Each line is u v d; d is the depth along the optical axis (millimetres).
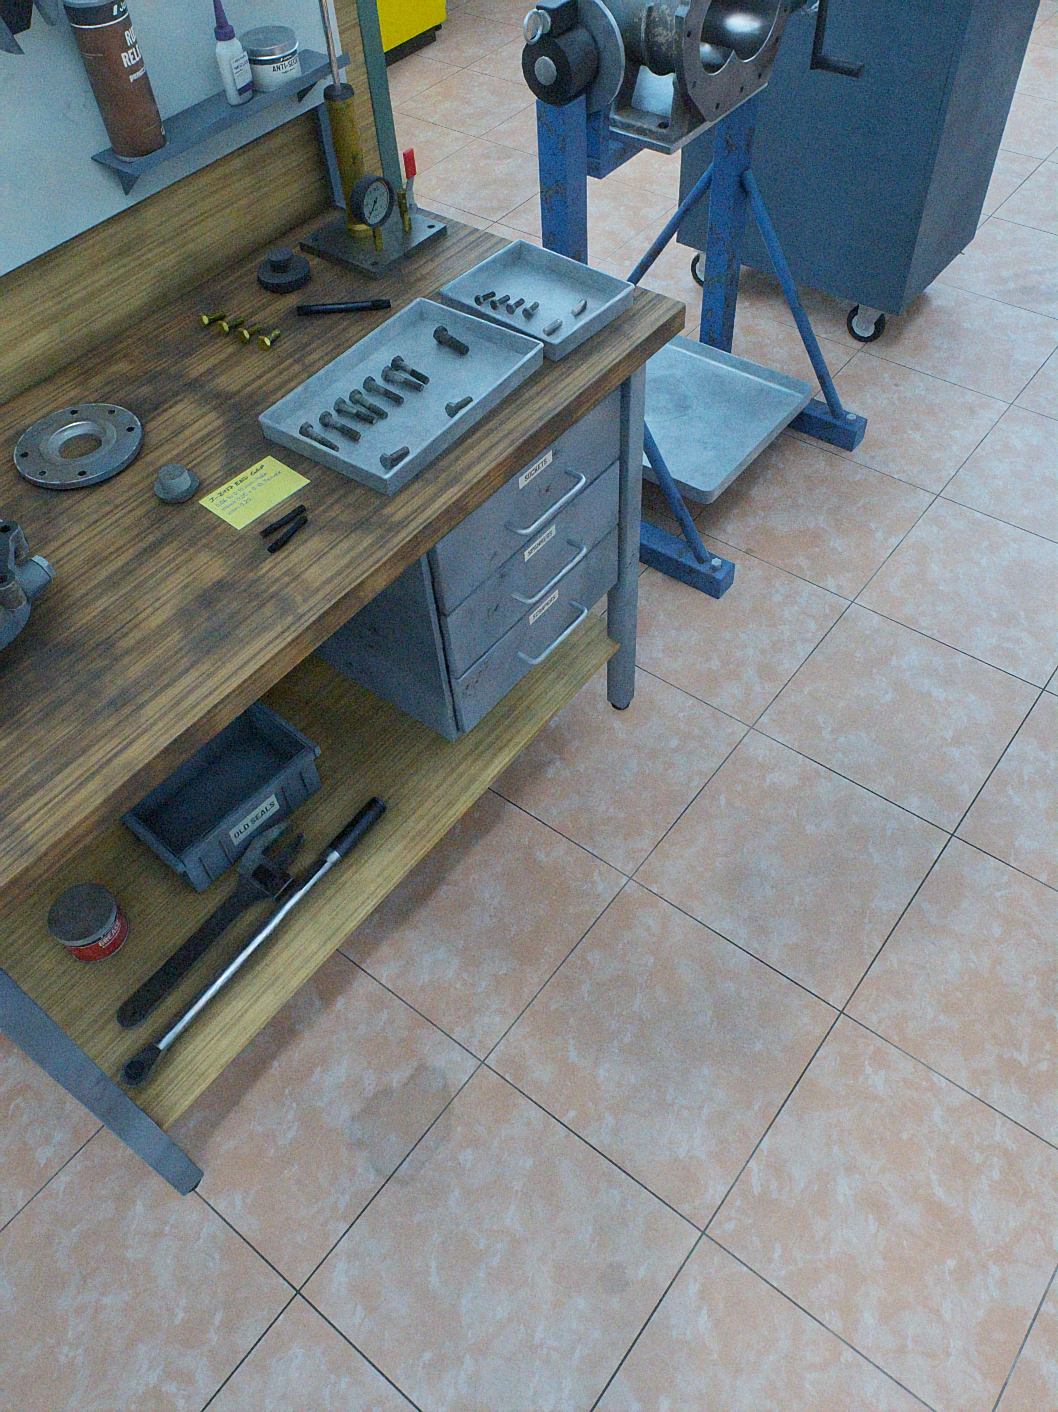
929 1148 1579
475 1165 1597
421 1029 1730
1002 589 2253
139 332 1480
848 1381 1407
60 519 1247
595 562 1703
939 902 1820
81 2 1167
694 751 2039
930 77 2254
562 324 1434
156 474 1289
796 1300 1467
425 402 1344
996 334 2806
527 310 1435
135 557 1201
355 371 1392
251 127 1477
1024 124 3506
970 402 2639
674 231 2483
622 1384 1418
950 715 2059
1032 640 2163
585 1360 1437
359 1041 1723
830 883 1853
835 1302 1463
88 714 1064
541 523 1434
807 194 2591
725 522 2421
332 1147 1624
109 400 1386
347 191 1534
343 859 1701
